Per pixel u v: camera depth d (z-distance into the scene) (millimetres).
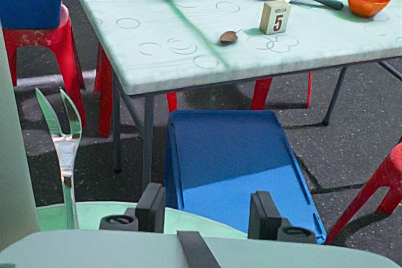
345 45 1229
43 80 2254
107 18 1211
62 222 691
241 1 1382
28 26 1698
